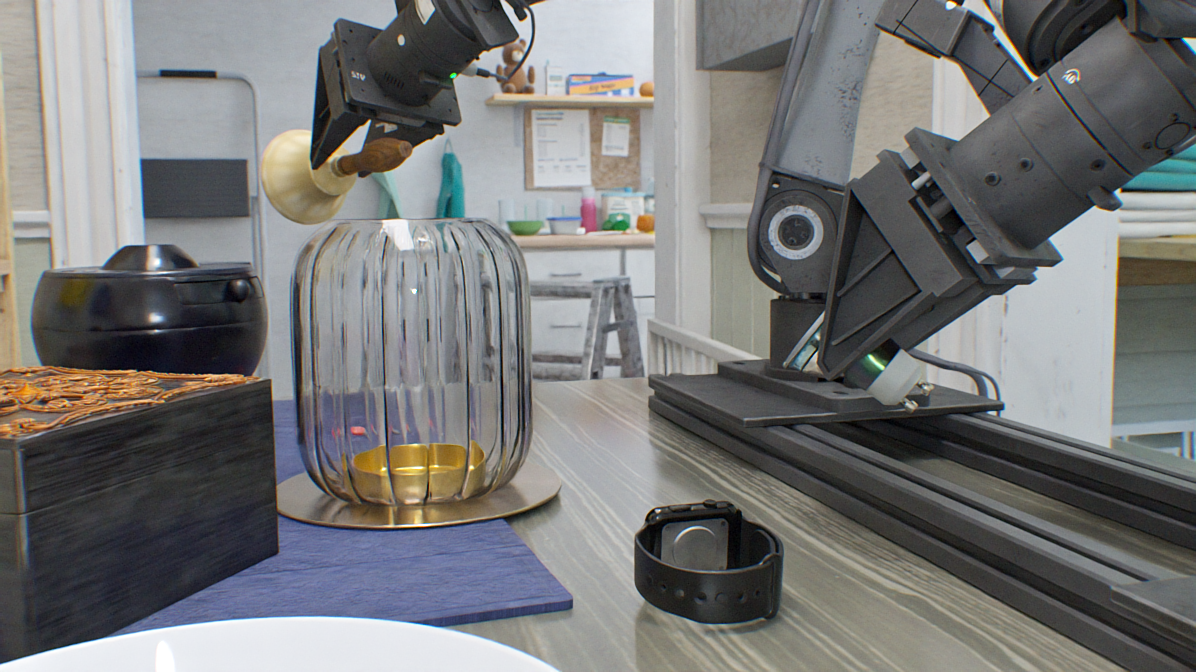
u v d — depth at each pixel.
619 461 0.738
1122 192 1.959
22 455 0.388
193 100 3.746
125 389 0.495
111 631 0.430
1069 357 1.164
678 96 1.932
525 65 4.026
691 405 0.828
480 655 0.351
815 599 0.472
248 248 3.840
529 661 0.338
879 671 0.398
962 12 0.508
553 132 4.066
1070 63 0.481
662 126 2.009
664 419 0.886
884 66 1.355
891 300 0.525
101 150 1.688
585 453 0.764
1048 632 0.432
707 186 1.944
